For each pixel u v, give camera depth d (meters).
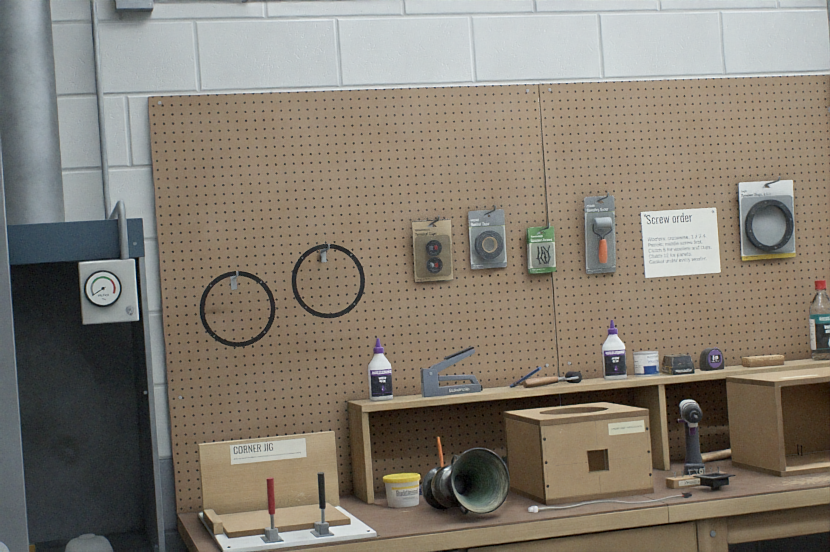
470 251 4.007
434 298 3.986
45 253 2.981
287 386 3.872
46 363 3.509
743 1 4.283
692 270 4.192
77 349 3.529
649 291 4.157
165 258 3.794
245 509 3.589
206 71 3.857
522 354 4.050
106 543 3.149
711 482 3.536
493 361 4.027
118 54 3.797
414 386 3.965
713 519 3.472
